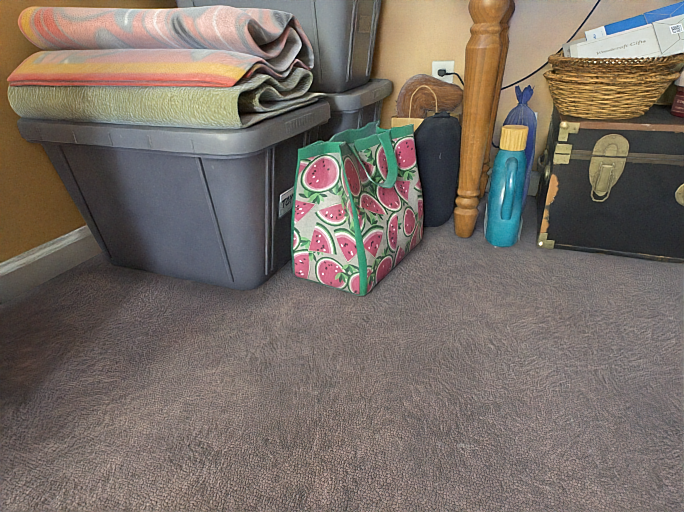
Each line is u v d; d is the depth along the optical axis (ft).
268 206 2.978
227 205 2.777
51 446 2.051
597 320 2.792
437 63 4.654
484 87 3.307
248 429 2.102
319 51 3.722
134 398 2.305
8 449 2.045
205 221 2.926
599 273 3.313
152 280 3.412
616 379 2.329
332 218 3.079
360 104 3.823
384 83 4.452
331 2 3.491
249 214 2.845
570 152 3.316
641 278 3.232
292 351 2.604
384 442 2.013
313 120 3.142
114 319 2.955
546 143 4.520
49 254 3.437
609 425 2.066
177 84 2.454
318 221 3.125
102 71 2.649
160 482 1.868
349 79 4.009
